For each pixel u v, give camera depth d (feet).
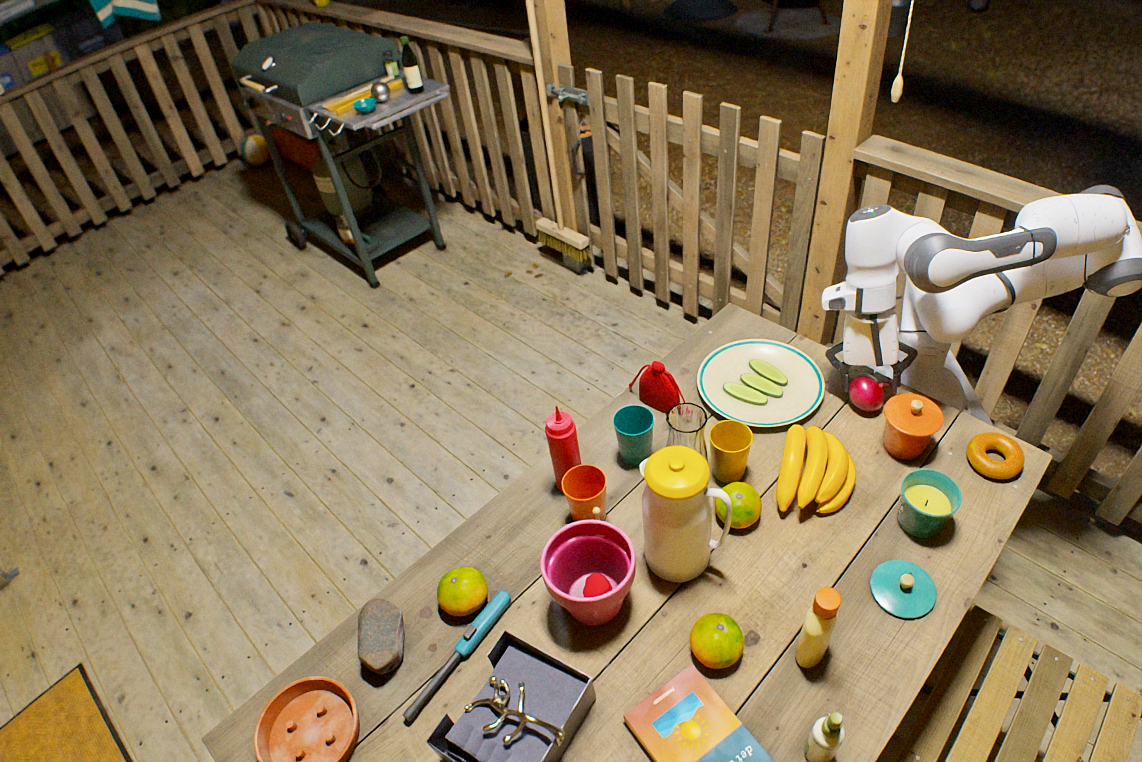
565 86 7.971
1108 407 5.563
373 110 7.731
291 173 13.069
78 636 6.204
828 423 4.407
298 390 8.548
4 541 7.049
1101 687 3.927
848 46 5.383
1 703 5.655
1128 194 10.793
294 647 6.068
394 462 7.597
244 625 6.244
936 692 4.024
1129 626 5.656
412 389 8.427
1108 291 3.886
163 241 11.605
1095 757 3.640
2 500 7.493
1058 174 11.293
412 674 3.353
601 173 8.440
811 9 18.454
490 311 9.454
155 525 7.137
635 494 4.059
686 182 7.545
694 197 7.592
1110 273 3.803
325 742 3.103
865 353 4.176
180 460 7.816
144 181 12.191
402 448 7.739
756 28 17.398
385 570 6.630
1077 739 3.728
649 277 9.793
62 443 8.133
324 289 10.106
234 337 9.430
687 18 18.246
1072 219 3.596
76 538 7.049
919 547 3.683
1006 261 3.563
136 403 8.579
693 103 6.852
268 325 9.570
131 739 5.458
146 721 5.577
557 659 3.114
